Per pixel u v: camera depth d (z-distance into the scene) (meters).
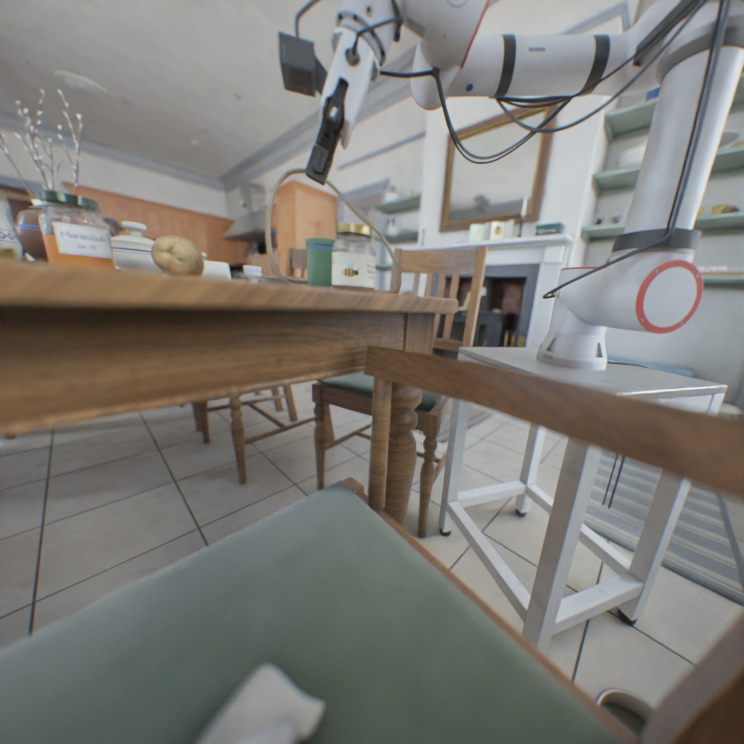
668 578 0.865
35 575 0.748
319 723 0.195
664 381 0.566
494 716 0.205
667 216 0.453
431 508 1.088
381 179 3.738
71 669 0.214
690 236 0.445
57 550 0.819
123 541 0.862
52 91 3.988
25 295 0.168
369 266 0.455
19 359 0.211
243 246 6.879
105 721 0.189
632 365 0.721
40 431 1.432
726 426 0.165
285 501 1.072
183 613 0.255
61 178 5.250
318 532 0.351
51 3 2.696
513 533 0.995
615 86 0.540
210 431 1.549
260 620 0.253
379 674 0.223
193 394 0.295
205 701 0.202
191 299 0.227
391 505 0.642
